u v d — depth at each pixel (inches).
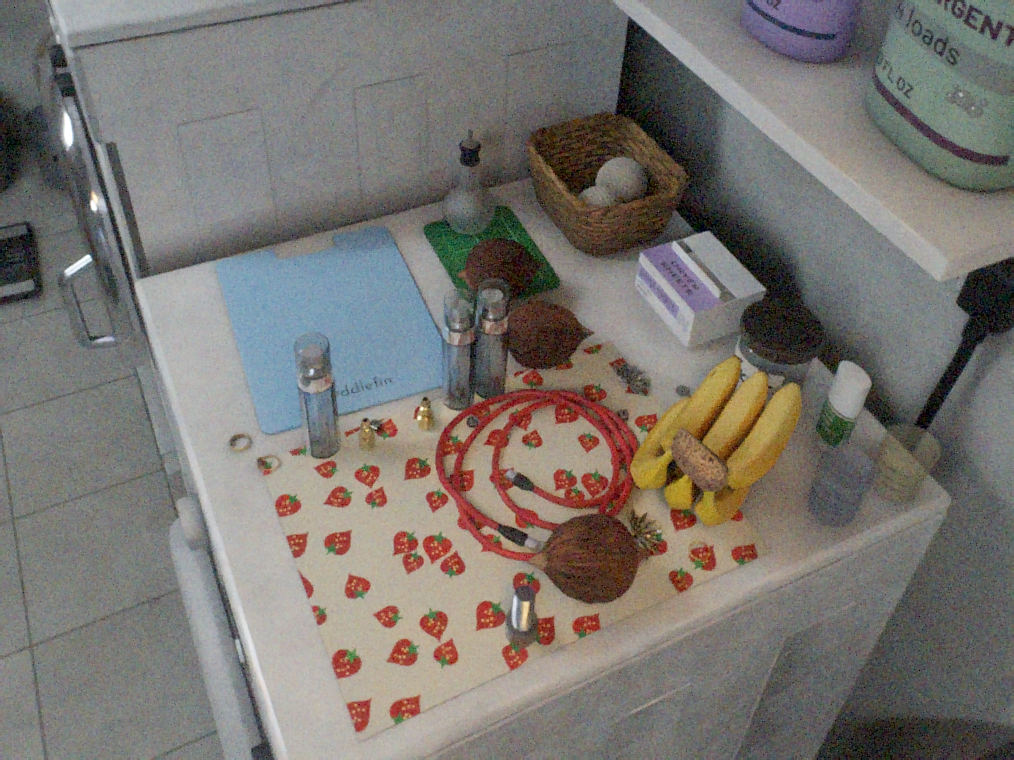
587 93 57.85
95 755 70.78
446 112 54.10
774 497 42.15
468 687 35.57
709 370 47.35
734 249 61.56
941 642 53.89
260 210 52.53
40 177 118.64
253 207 52.22
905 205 26.88
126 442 90.66
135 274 51.63
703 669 41.61
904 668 57.38
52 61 47.83
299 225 54.34
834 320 54.76
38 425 91.73
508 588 38.45
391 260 52.01
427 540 39.86
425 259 52.42
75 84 46.13
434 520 40.55
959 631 52.38
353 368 46.32
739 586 39.00
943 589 52.62
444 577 38.69
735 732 48.82
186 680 74.85
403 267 51.64
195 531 42.97
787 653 44.95
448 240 53.47
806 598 41.94
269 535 39.84
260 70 47.69
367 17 48.50
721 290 49.17
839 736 65.47
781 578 39.50
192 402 44.69
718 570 39.42
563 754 40.30
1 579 80.37
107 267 54.99
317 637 36.79
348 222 55.73
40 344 99.07
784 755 55.36
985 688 51.78
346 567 38.85
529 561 37.44
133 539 83.40
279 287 50.17
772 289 59.11
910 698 57.63
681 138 63.69
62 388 95.04
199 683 74.72
